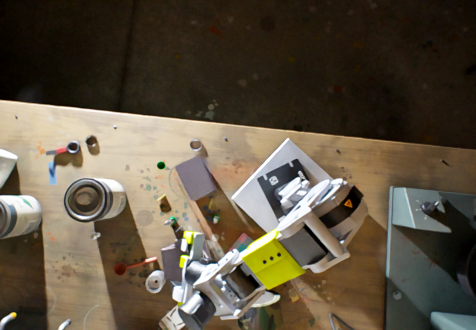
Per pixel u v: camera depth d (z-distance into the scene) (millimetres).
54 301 746
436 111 1725
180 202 774
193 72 1752
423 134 1710
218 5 1800
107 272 754
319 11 1796
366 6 1799
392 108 1728
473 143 1704
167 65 1757
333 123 1717
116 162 786
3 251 760
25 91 1739
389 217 763
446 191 777
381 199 775
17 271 754
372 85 1743
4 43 1773
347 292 749
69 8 1798
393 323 729
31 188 778
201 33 1780
